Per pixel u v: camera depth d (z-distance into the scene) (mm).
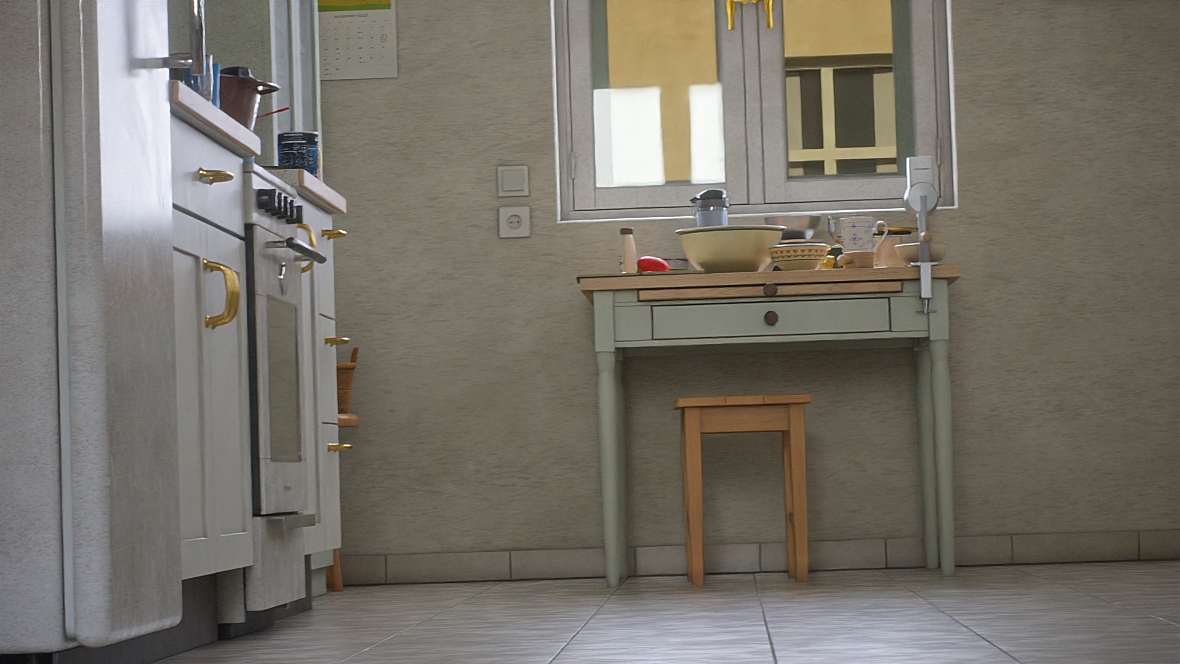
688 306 7192
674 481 7814
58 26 3996
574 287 7851
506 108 7883
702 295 7161
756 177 7918
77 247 3968
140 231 4247
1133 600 5646
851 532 7786
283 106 7370
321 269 6325
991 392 7787
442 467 7843
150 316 4299
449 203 7877
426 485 7843
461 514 7835
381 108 7898
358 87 7904
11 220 3974
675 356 7830
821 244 7223
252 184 5330
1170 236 7786
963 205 7815
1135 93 7809
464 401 7849
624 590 6941
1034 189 7809
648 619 5536
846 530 7787
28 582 3949
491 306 7859
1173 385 7767
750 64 7934
